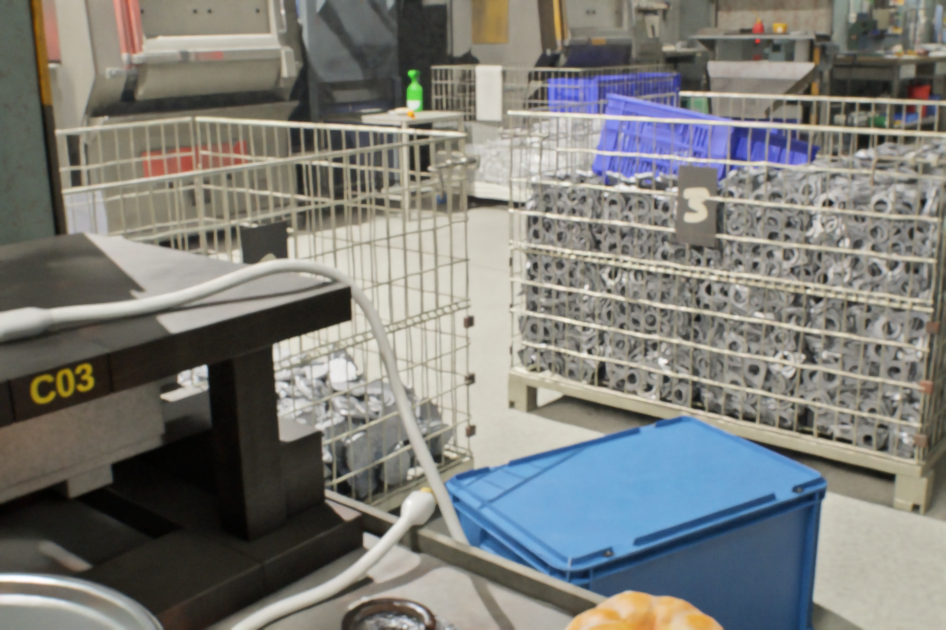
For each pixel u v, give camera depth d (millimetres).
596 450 2011
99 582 455
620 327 2851
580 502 1791
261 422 483
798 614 1905
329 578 492
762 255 2542
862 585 2104
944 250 2324
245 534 489
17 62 655
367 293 4553
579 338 2935
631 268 2777
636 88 7733
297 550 486
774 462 1938
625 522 1715
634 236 2752
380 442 2263
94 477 453
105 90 4984
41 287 493
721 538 1745
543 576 470
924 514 2404
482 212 6521
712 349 2634
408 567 501
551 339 3003
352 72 7123
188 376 2488
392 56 7392
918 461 2387
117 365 395
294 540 491
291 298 464
